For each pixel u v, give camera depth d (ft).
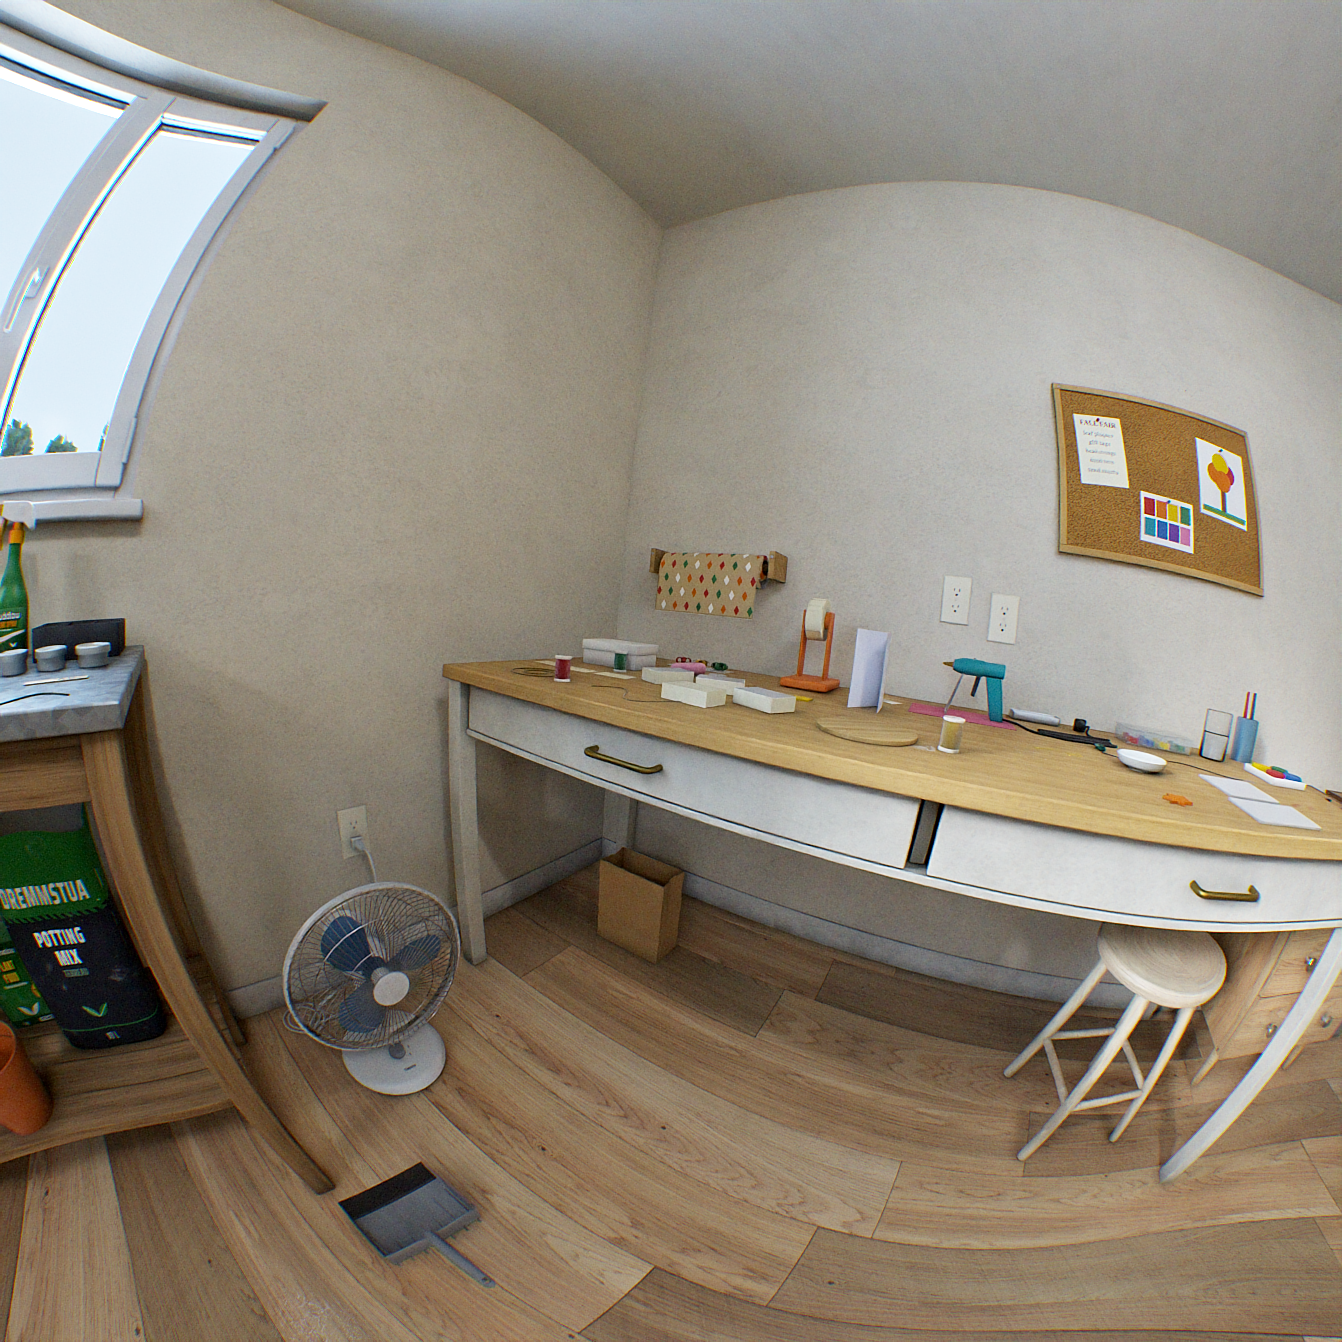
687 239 4.253
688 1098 2.298
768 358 3.944
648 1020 2.983
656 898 3.584
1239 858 0.844
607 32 1.233
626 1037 2.793
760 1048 2.752
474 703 2.975
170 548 1.588
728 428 4.233
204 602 1.831
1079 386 2.480
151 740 1.598
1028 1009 2.787
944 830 1.556
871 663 2.861
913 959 3.533
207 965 1.608
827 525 3.826
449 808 3.546
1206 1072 0.965
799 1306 0.740
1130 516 2.442
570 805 4.843
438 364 2.770
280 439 2.012
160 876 1.440
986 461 3.066
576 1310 0.718
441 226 2.335
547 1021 2.841
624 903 3.772
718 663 4.029
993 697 2.714
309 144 1.063
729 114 2.392
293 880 2.418
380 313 2.269
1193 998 0.993
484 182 2.419
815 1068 2.543
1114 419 2.376
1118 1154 0.932
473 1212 1.189
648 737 2.239
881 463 3.526
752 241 3.853
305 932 1.633
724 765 2.035
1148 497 2.324
